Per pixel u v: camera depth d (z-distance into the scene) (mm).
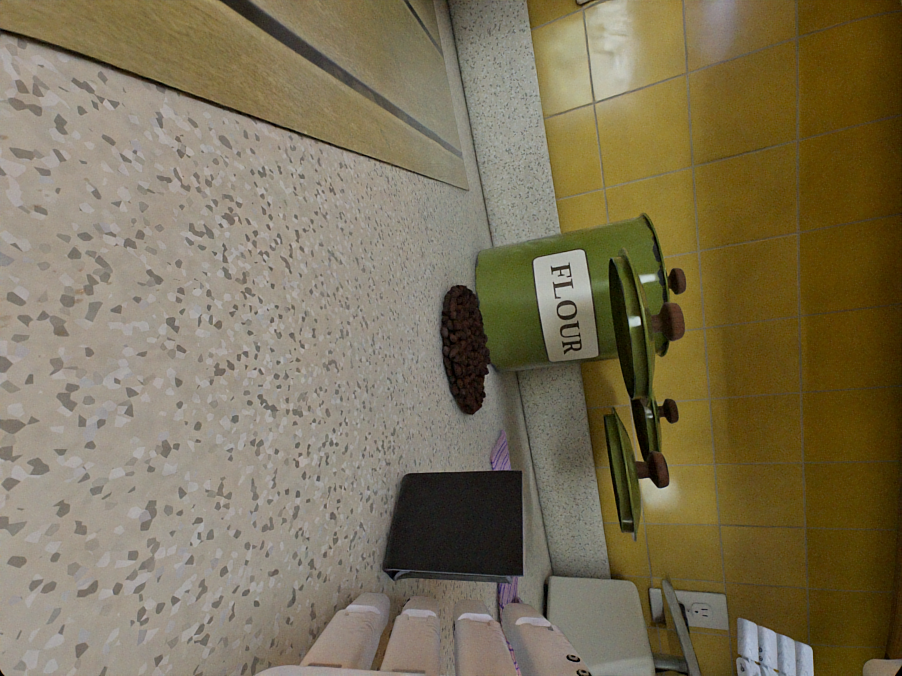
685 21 459
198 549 102
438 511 186
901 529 532
